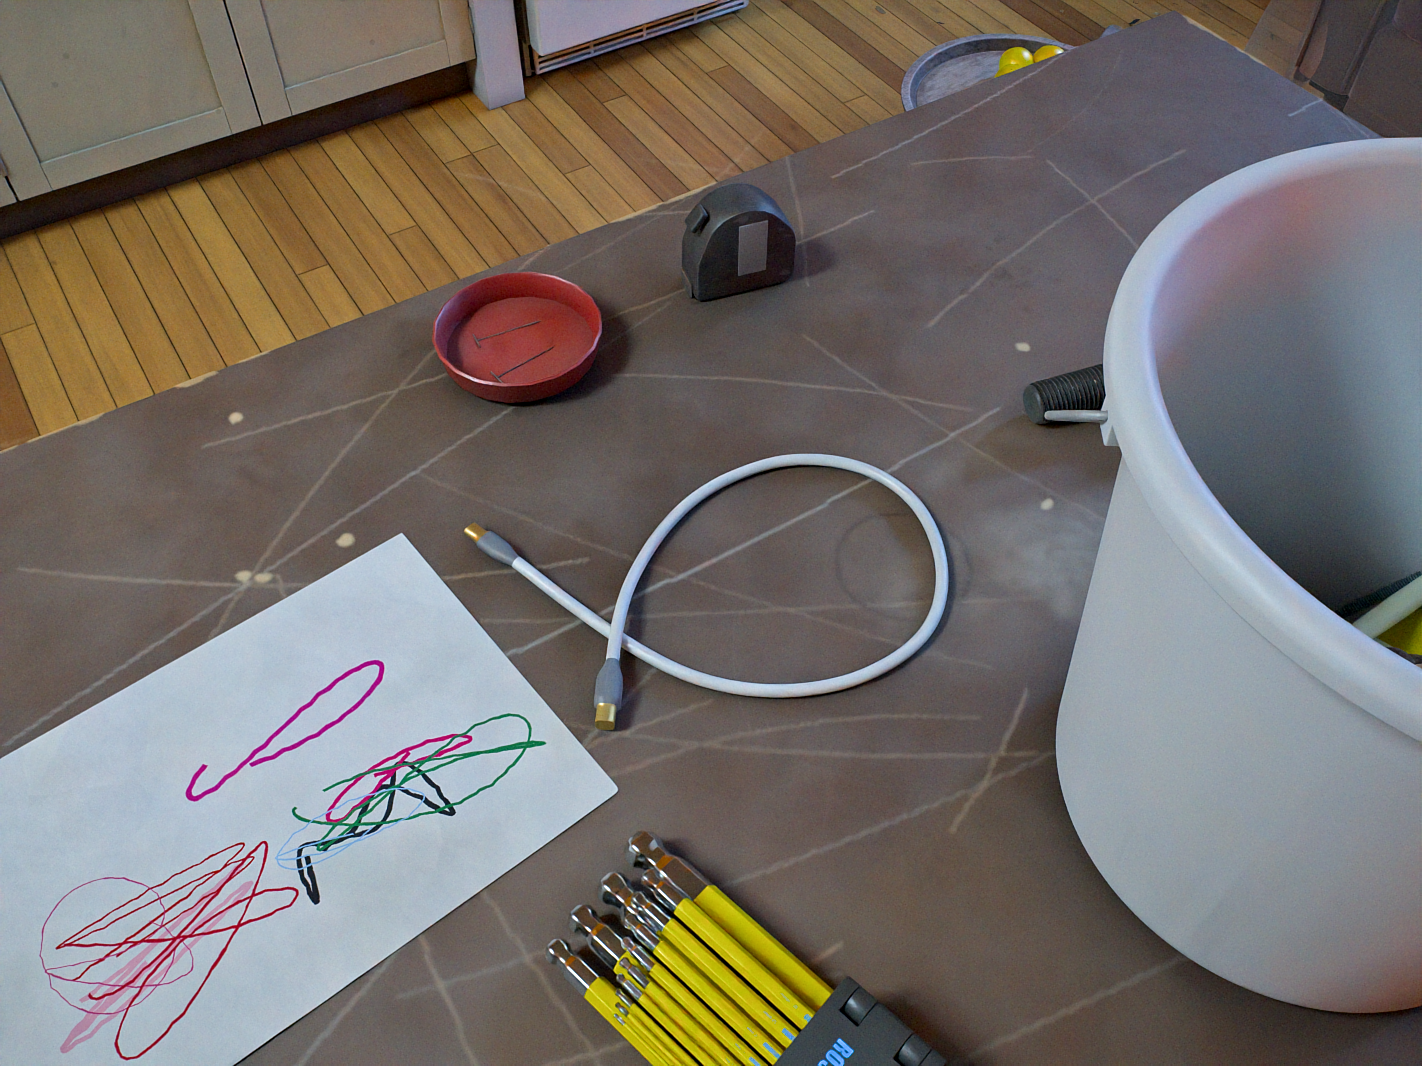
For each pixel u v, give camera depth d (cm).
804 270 87.9
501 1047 55.0
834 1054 51.4
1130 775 51.9
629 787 62.9
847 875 60.1
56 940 57.7
